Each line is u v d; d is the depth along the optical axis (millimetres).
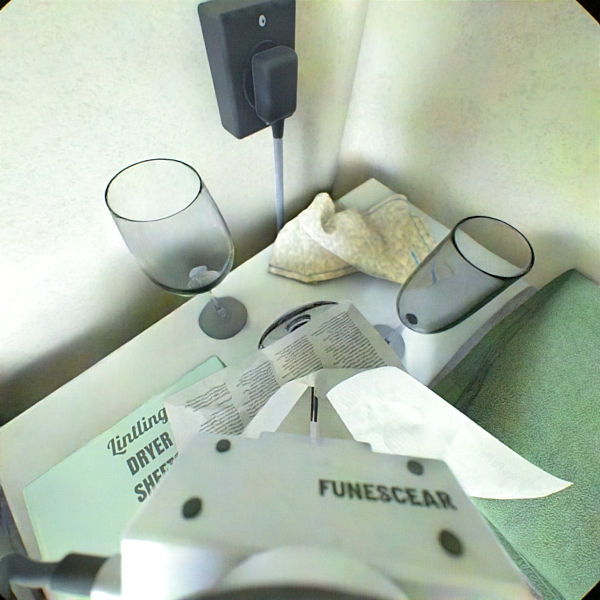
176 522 75
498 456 181
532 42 303
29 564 84
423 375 344
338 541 73
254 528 75
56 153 267
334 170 639
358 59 453
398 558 70
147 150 321
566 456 229
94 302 418
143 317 522
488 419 238
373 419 210
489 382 253
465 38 342
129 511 217
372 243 395
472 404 244
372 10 398
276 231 645
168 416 250
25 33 206
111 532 211
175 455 236
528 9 290
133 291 458
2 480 277
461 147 417
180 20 263
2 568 80
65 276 358
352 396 217
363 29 420
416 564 69
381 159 535
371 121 502
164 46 268
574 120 315
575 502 215
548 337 276
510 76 332
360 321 257
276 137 360
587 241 372
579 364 265
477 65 348
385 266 390
